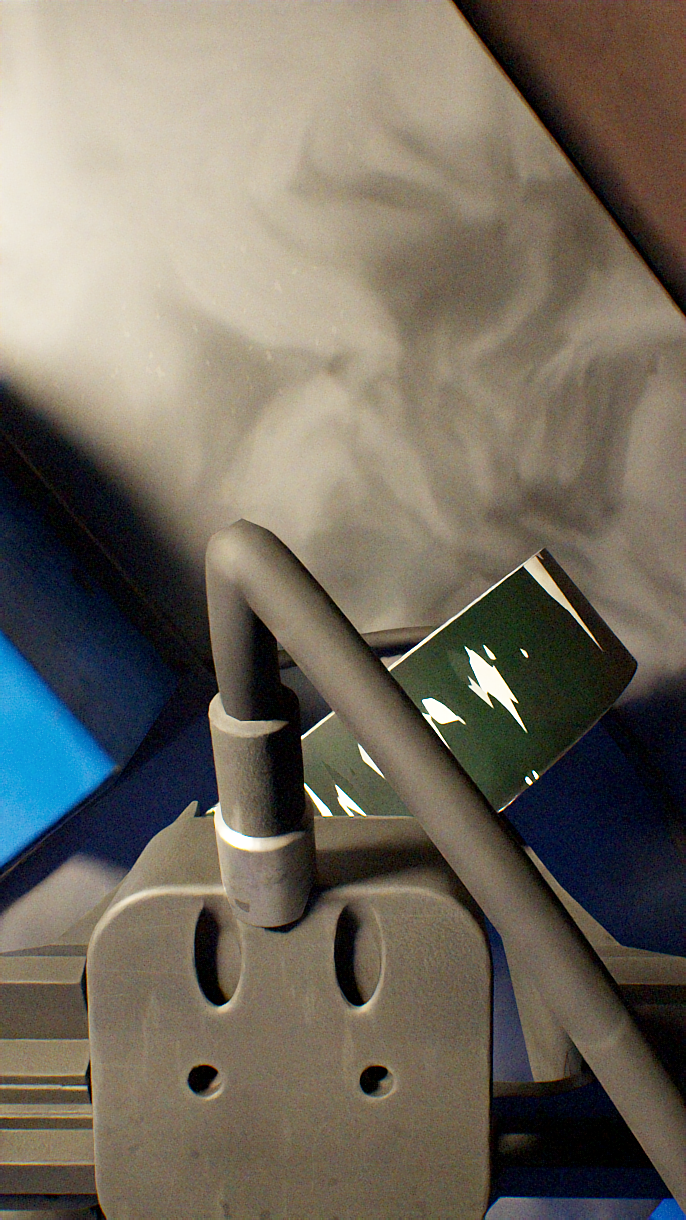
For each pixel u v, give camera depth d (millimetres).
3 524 328
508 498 407
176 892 118
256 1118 121
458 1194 122
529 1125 199
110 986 120
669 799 416
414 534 406
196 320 393
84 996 198
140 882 121
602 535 410
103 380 393
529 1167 190
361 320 397
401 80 389
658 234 464
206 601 404
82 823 409
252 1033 120
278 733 104
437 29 388
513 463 406
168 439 397
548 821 420
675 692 418
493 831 92
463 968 118
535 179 396
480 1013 119
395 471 403
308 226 392
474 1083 120
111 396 394
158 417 396
